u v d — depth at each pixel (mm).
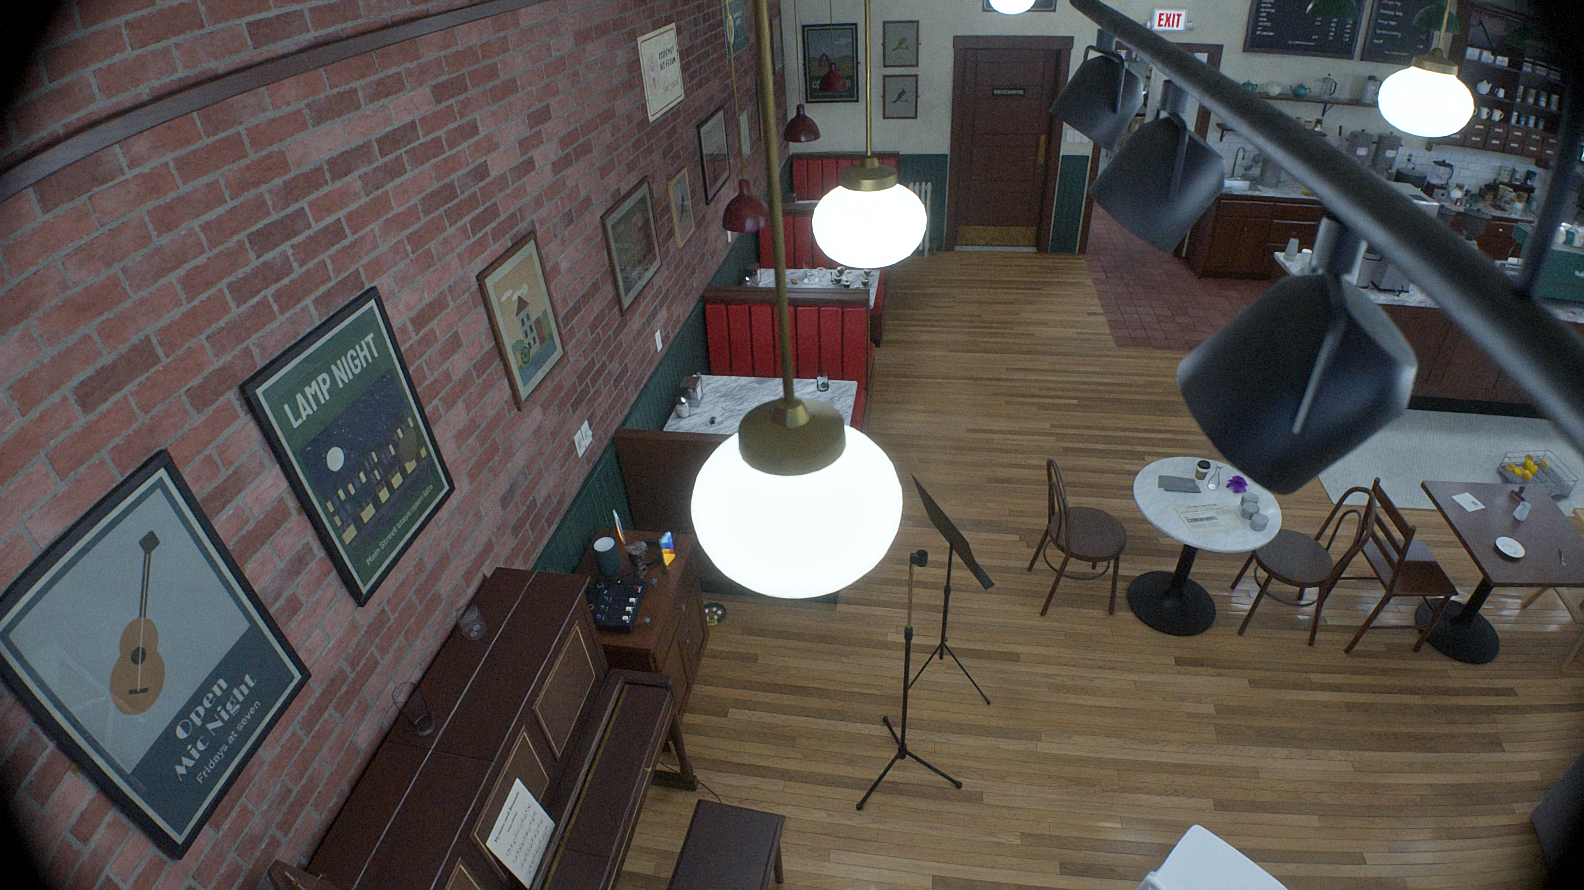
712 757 3525
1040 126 7499
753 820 2739
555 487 3297
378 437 2158
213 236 1569
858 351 5079
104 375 1336
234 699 1668
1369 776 3157
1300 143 698
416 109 2223
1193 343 6393
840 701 3735
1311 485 4807
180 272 1496
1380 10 6096
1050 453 5259
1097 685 3710
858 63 7349
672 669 3411
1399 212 534
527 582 2704
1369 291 5059
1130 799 3213
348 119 1949
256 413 1714
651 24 4015
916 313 7129
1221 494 3677
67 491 1267
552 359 3175
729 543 1094
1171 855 2278
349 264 2010
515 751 2275
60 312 1228
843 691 3782
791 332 5101
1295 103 6790
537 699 2407
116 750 1351
